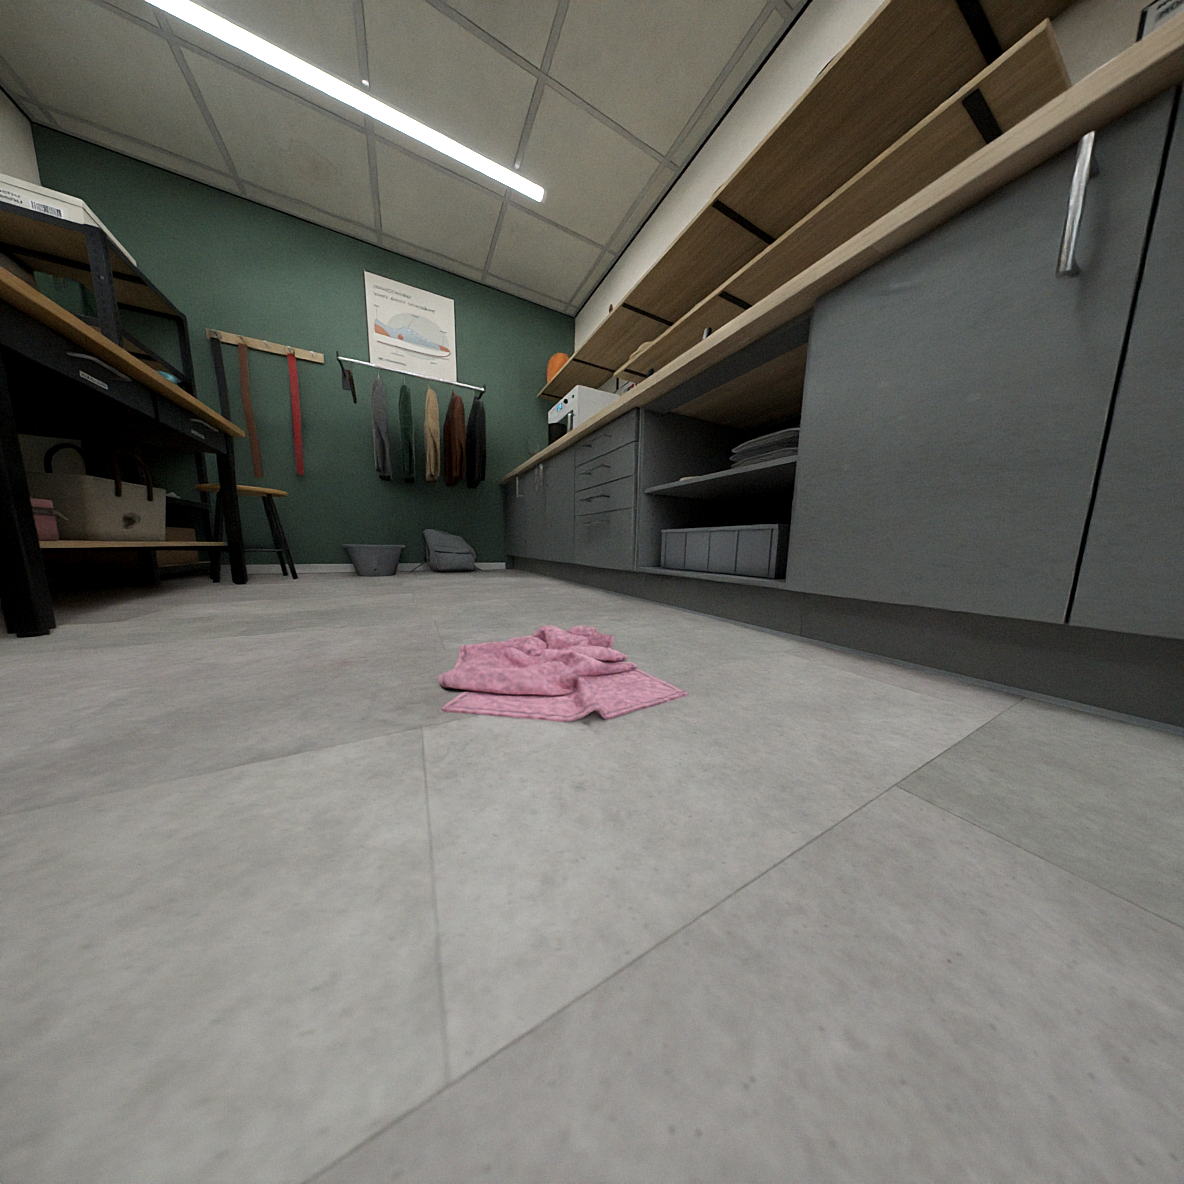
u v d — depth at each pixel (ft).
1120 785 1.017
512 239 7.101
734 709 1.457
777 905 0.660
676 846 0.786
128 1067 0.445
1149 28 2.219
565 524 5.713
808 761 1.108
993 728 1.334
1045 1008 0.517
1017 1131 0.407
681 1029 0.488
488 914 0.635
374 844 0.779
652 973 0.551
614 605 3.957
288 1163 0.378
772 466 2.593
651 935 0.605
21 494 2.282
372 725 1.284
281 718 1.324
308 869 0.717
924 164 2.716
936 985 0.542
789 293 2.154
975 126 2.468
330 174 5.898
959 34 2.618
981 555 1.584
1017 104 2.343
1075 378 1.341
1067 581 1.381
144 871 0.707
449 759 1.089
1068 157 1.330
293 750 1.123
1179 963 0.576
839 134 3.260
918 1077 0.447
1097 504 1.312
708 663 2.030
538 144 5.408
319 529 7.494
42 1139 0.391
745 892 0.684
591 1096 0.427
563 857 0.754
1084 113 1.232
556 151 5.499
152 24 4.218
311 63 4.506
